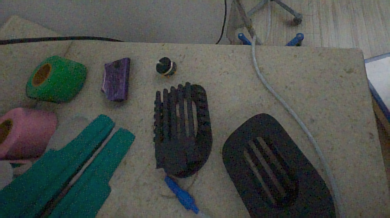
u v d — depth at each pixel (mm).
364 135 166
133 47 319
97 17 457
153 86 267
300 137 181
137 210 198
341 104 183
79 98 304
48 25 369
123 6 525
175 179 200
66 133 217
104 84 274
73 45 379
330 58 206
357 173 156
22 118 258
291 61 219
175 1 744
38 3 356
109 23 486
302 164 150
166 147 192
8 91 299
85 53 354
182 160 181
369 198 148
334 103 185
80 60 349
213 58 256
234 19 1368
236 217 169
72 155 85
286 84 209
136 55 307
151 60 291
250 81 224
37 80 292
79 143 92
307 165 149
